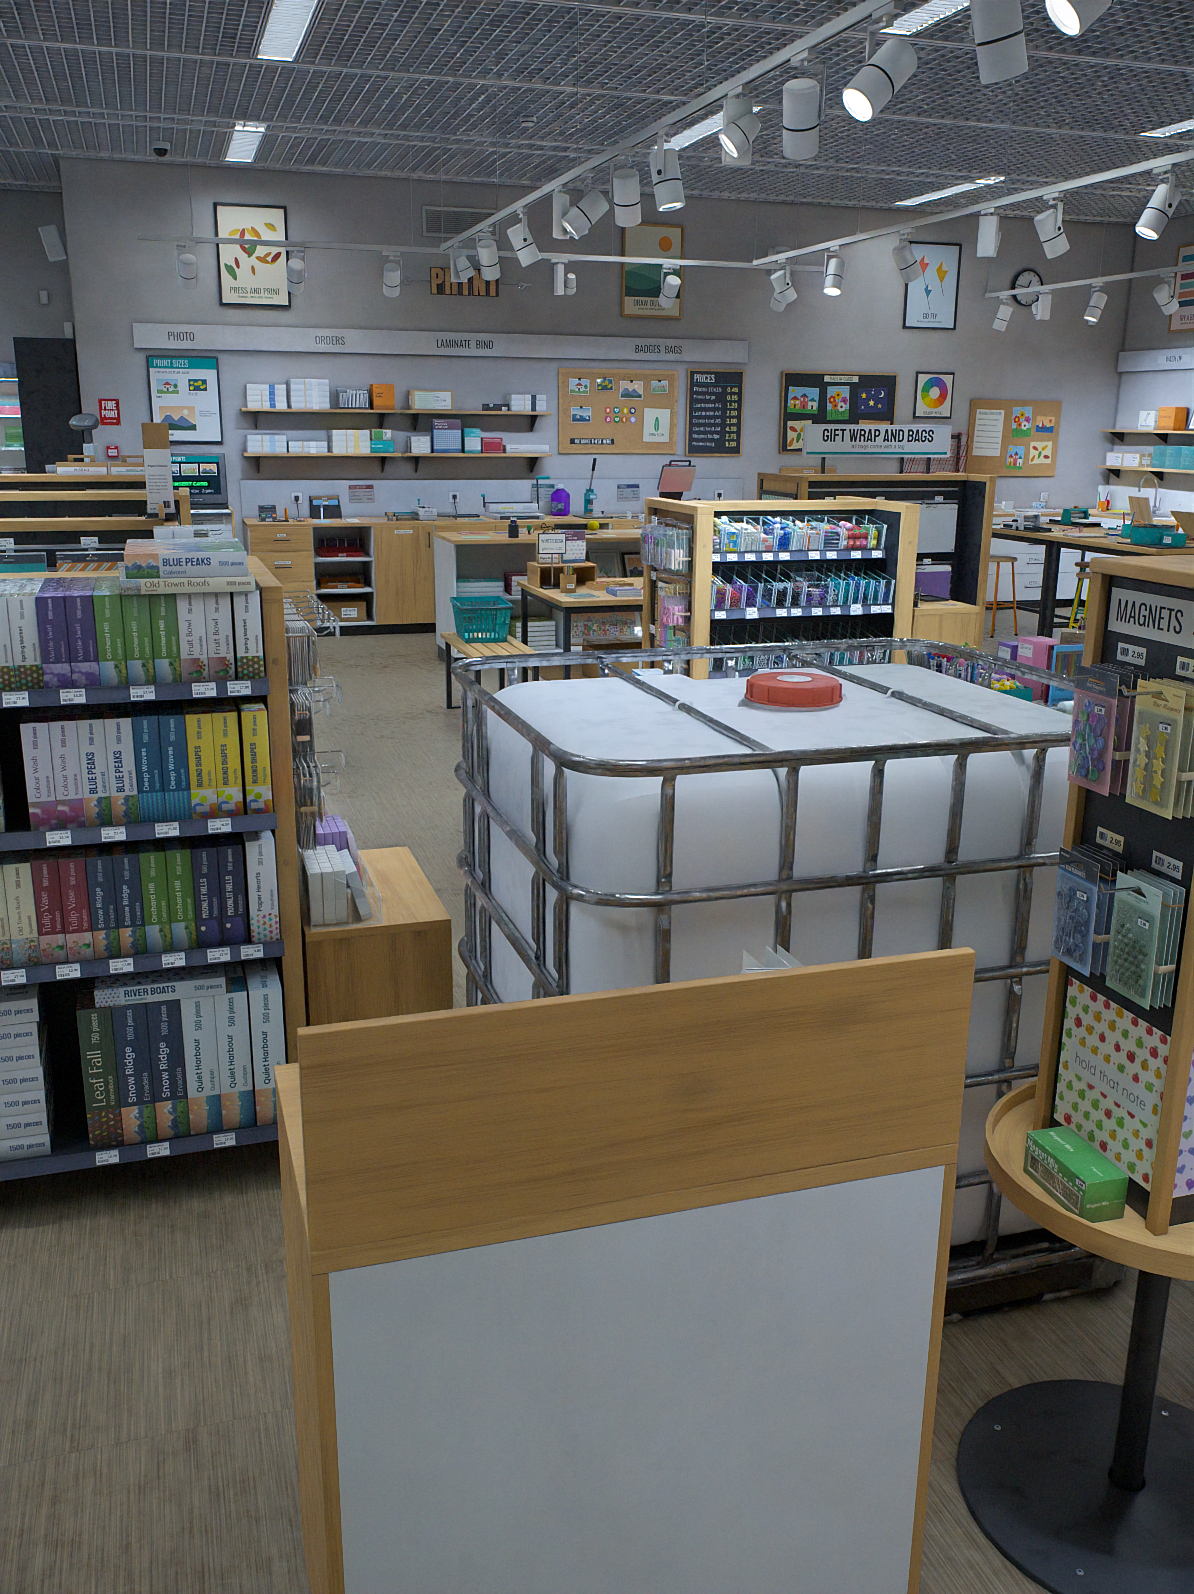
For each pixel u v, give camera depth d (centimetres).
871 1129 161.4
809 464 1246.2
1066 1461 228.7
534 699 280.9
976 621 606.7
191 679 278.9
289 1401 244.6
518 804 261.1
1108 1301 274.9
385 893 338.2
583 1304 155.2
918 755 230.1
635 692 286.4
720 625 600.6
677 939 228.0
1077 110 827.6
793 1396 168.4
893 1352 171.6
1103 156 966.5
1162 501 1277.7
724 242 1169.1
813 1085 157.1
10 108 848.6
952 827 237.2
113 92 806.6
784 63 432.3
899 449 832.1
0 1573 207.7
